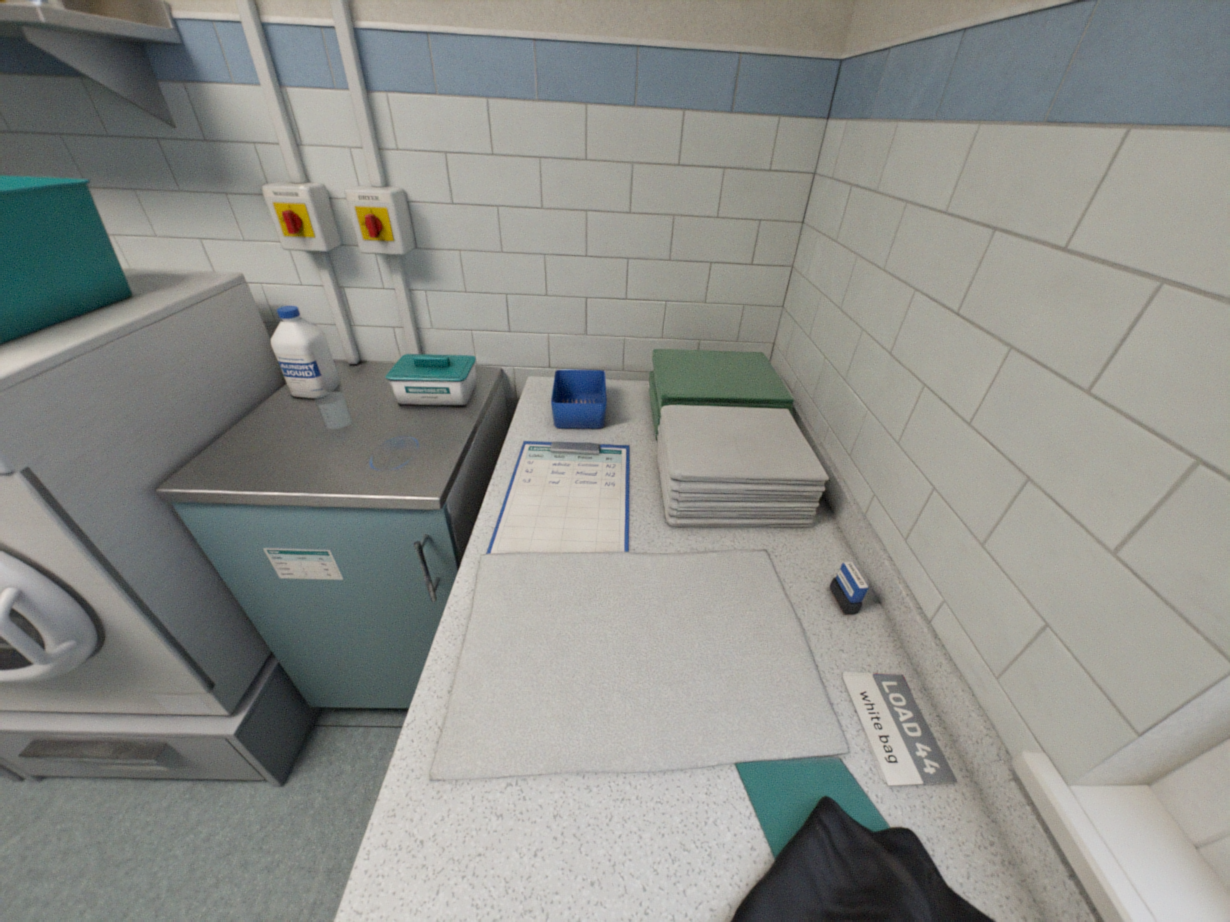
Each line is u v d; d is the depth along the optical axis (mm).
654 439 1023
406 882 421
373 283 1143
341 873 1075
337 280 1138
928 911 410
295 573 960
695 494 764
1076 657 419
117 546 796
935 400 615
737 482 756
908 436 669
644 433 1040
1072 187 436
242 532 892
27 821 1117
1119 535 386
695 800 484
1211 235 331
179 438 906
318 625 1063
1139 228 378
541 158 1000
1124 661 378
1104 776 408
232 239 1083
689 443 808
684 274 1141
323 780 1222
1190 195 344
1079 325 425
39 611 759
